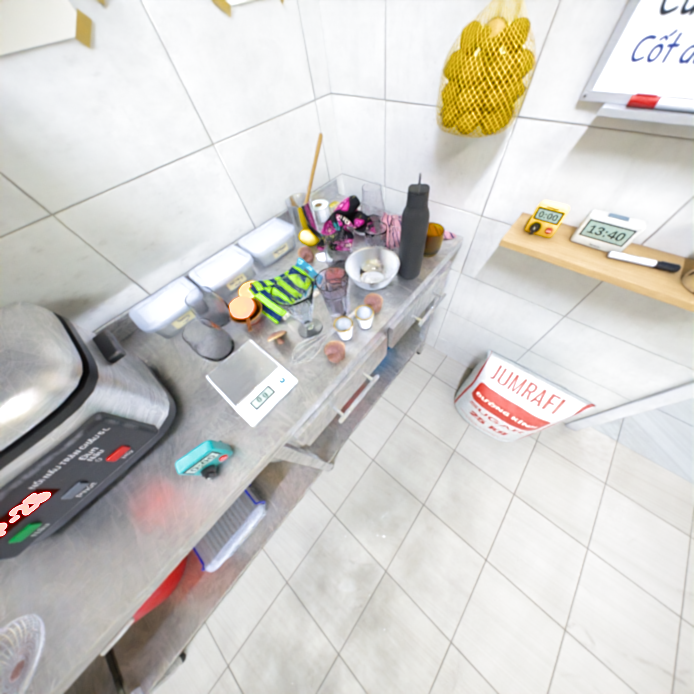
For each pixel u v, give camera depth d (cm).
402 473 118.9
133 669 78.1
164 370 62.9
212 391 58.5
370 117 80.0
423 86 65.3
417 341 136.0
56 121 45.3
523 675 83.2
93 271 59.6
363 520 110.1
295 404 54.9
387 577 99.2
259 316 66.6
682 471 110.1
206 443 44.2
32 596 40.6
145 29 47.7
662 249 57.9
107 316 66.3
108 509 46.6
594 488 109.4
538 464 116.2
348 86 77.6
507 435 109.7
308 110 79.8
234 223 79.9
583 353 90.5
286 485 102.8
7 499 34.2
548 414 88.1
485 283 96.7
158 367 63.6
